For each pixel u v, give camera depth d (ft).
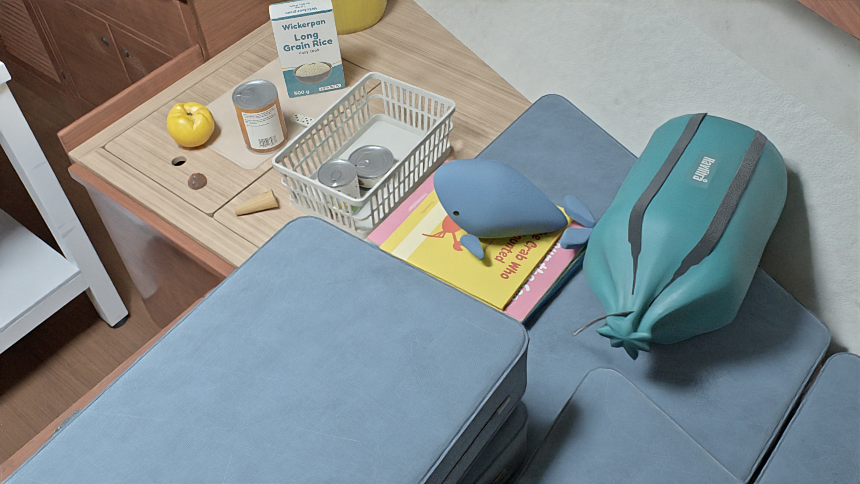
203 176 5.182
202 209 5.048
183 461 2.663
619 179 4.553
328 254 3.222
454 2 6.055
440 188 3.992
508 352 2.893
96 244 7.449
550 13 5.292
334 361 2.882
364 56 5.987
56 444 2.749
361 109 5.319
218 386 2.841
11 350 6.723
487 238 4.143
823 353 3.773
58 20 7.316
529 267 4.004
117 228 5.809
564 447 3.130
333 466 2.619
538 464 3.093
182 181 5.222
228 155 5.353
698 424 3.543
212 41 6.014
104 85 7.565
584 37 5.091
